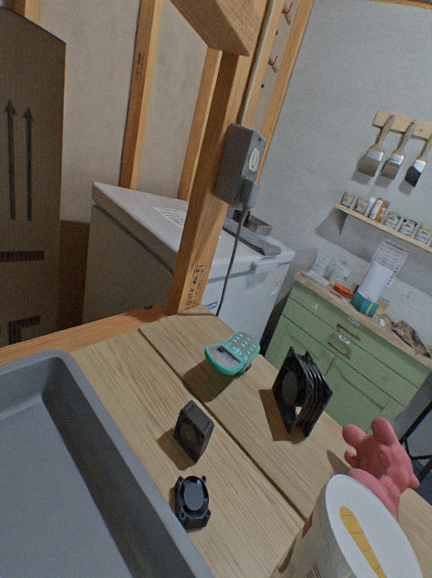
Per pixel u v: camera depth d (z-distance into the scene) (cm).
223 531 23.3
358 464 32.7
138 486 19.8
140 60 94.5
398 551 15.9
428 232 134.4
